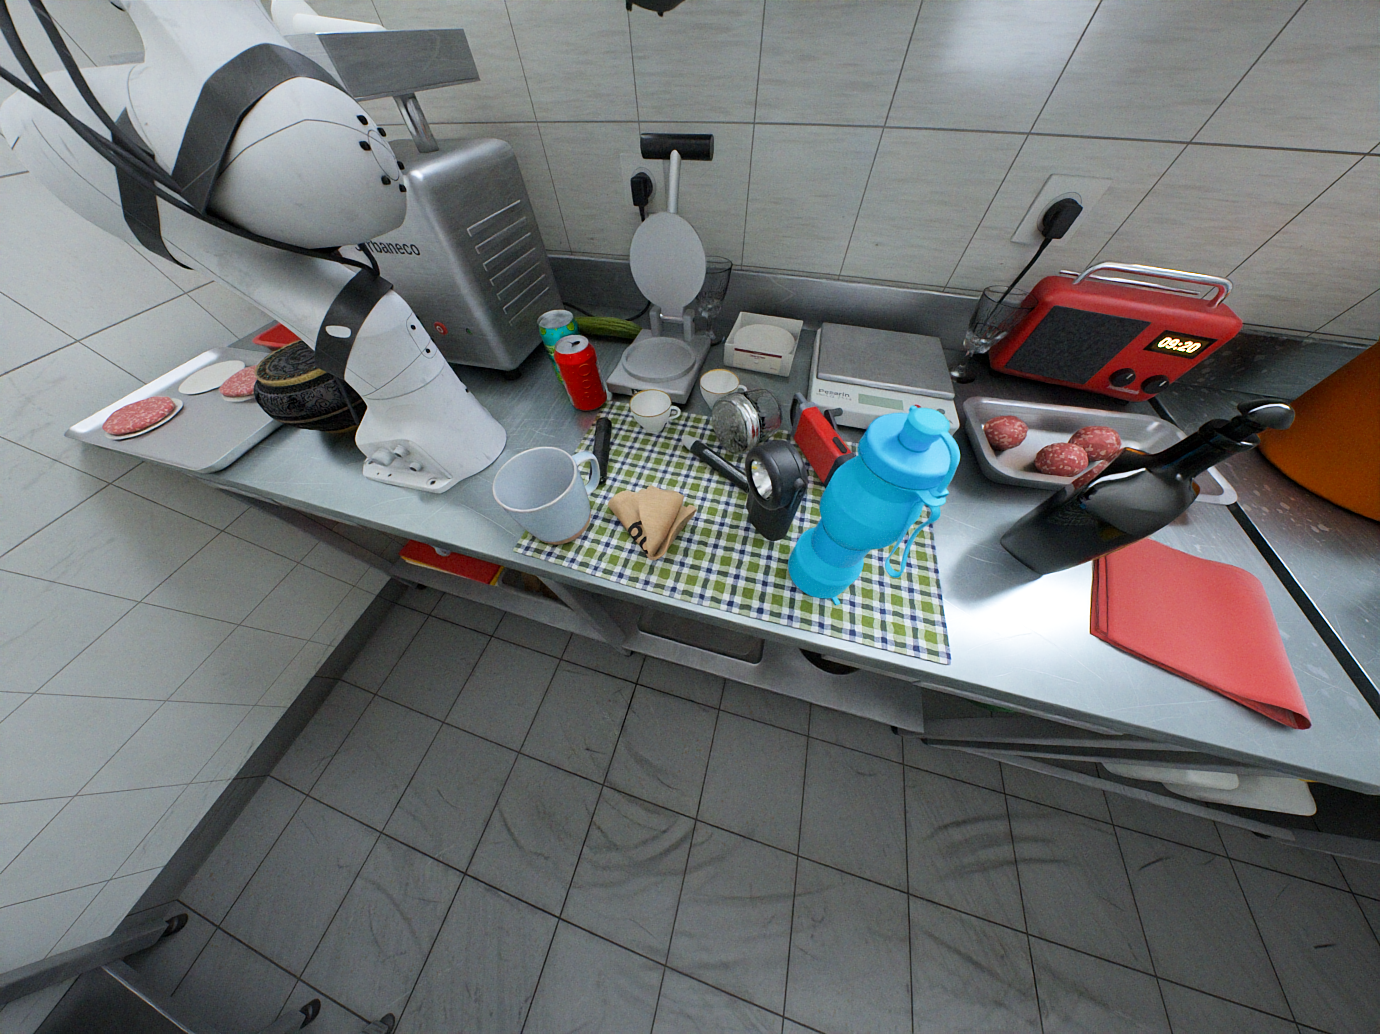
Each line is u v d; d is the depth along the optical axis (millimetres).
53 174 219
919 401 520
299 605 1009
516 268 556
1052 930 799
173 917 819
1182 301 463
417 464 471
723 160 553
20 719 603
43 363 561
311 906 850
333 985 774
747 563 413
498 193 494
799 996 756
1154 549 405
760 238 630
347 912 844
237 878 880
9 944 629
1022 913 818
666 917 835
